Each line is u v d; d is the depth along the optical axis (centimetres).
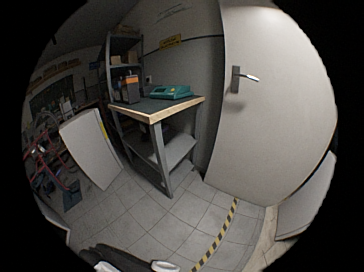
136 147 71.9
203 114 70.8
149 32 56.0
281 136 29.2
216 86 54.6
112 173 85.4
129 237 34.8
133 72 99.6
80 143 47.6
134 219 52.6
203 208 65.5
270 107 29.8
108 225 37.8
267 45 15.0
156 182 79.3
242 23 15.0
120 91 54.3
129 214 56.0
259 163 43.9
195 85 63.4
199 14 27.4
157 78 81.3
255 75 28.6
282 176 31.4
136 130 97.2
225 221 49.6
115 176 89.7
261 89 29.8
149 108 36.2
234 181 63.4
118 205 61.3
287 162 27.9
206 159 89.7
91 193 61.2
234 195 69.2
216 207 64.3
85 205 43.7
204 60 49.6
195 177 98.1
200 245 33.4
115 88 56.1
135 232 41.1
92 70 135.1
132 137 85.0
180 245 34.8
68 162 87.1
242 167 54.1
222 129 54.5
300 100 14.4
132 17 47.9
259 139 40.0
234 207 59.7
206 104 65.4
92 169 59.0
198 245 33.6
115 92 58.6
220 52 40.5
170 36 50.4
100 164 69.6
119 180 88.8
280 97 23.7
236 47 26.8
